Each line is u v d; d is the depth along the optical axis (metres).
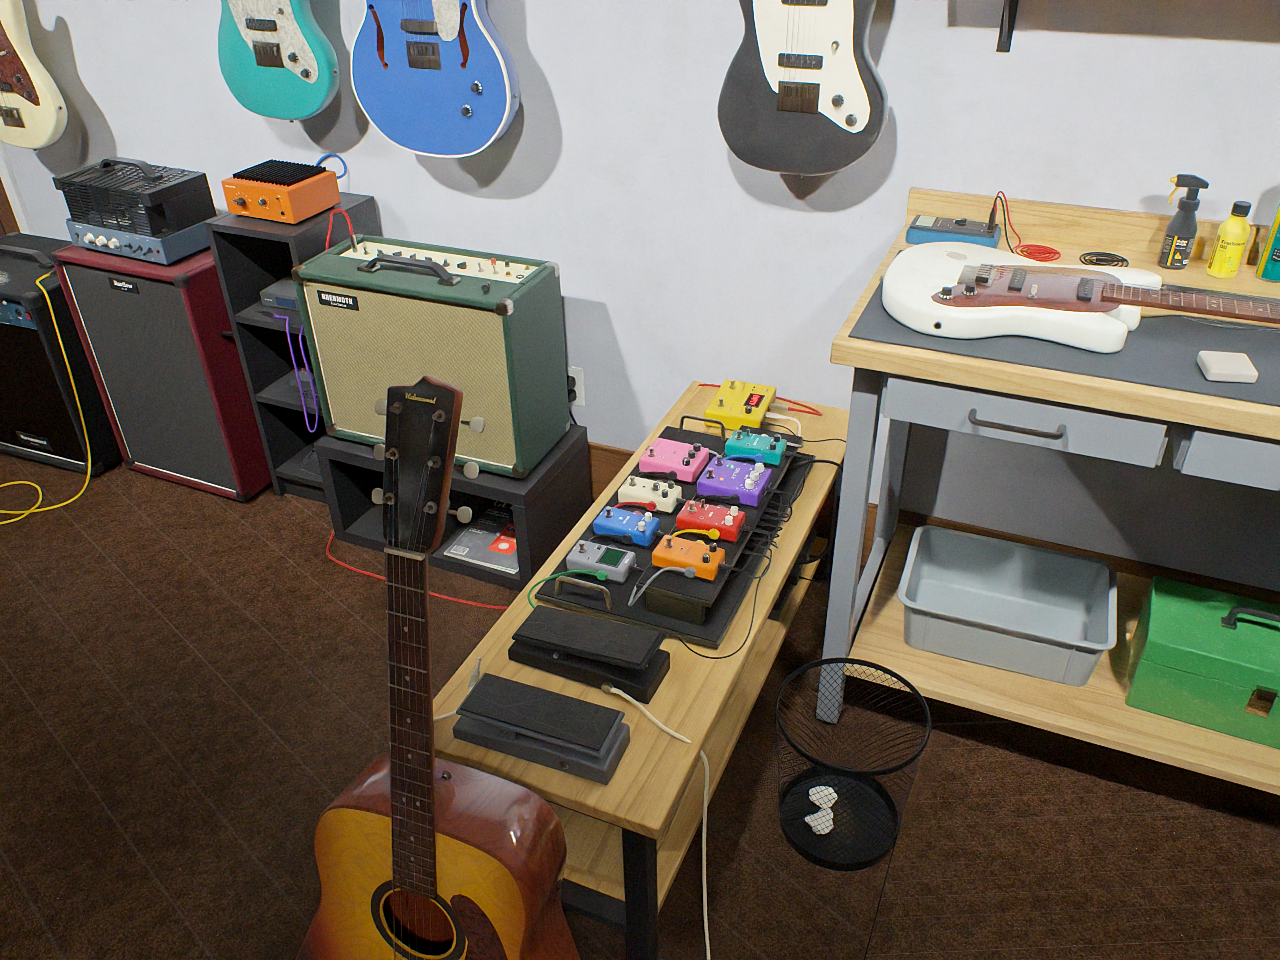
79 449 2.929
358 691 2.214
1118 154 1.847
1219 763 1.781
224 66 2.374
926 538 2.166
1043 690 1.935
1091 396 1.469
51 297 2.688
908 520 2.423
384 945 1.256
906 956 1.682
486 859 1.144
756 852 1.854
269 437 2.759
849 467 1.758
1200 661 1.781
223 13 2.299
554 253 2.453
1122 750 1.832
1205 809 1.914
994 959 1.674
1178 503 2.141
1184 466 1.477
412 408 1.008
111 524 2.758
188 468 2.860
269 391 2.688
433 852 1.161
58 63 2.791
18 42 2.599
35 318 2.661
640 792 1.421
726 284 2.308
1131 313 1.573
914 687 1.786
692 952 1.694
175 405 2.735
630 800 1.410
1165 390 1.442
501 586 2.506
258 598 2.485
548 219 2.410
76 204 2.527
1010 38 1.818
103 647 2.348
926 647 2.019
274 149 2.639
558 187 2.355
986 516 2.344
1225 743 1.818
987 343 1.569
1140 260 1.850
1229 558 2.158
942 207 1.988
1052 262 1.850
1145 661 1.829
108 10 2.624
